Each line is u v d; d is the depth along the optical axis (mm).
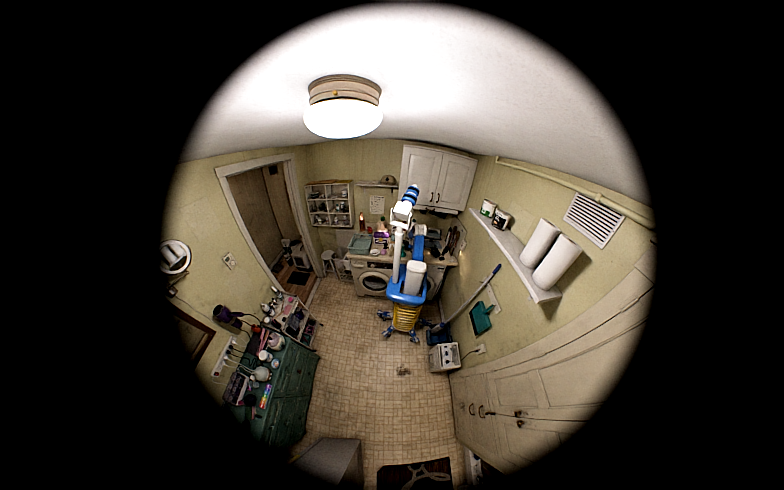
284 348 703
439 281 1931
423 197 1499
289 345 772
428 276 1842
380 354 1488
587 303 266
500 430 358
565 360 270
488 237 1108
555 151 237
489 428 435
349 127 207
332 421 700
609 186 168
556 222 459
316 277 2279
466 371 1002
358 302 2065
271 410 341
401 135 950
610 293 178
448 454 517
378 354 1484
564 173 369
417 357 1510
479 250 1245
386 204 1856
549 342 382
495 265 985
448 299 1879
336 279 2337
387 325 1841
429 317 2018
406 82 158
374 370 1305
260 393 366
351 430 671
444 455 511
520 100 118
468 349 1121
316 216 1804
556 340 350
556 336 357
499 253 947
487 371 739
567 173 349
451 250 1967
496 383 609
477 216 913
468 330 1215
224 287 485
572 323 301
